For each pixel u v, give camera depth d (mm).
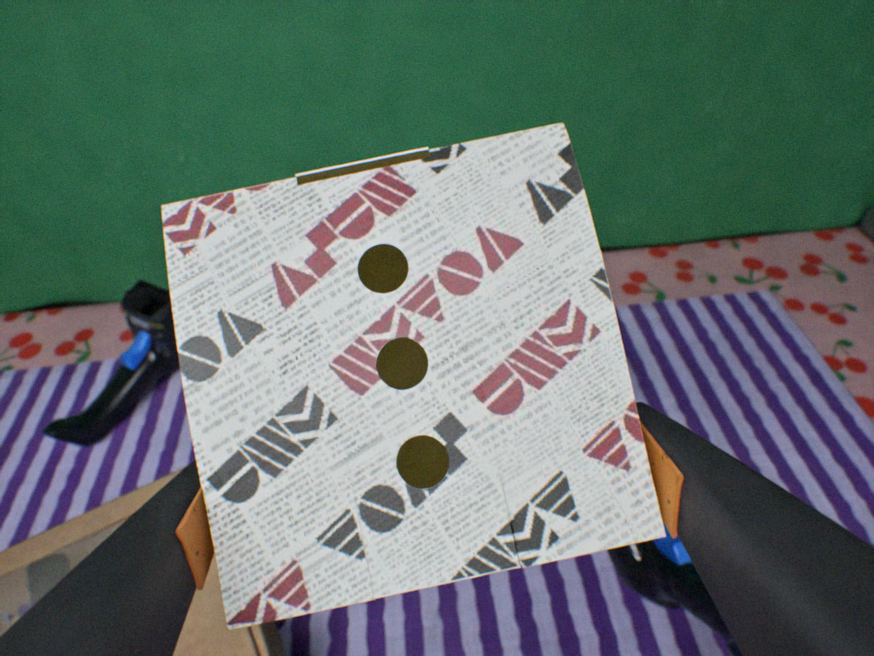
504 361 129
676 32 599
